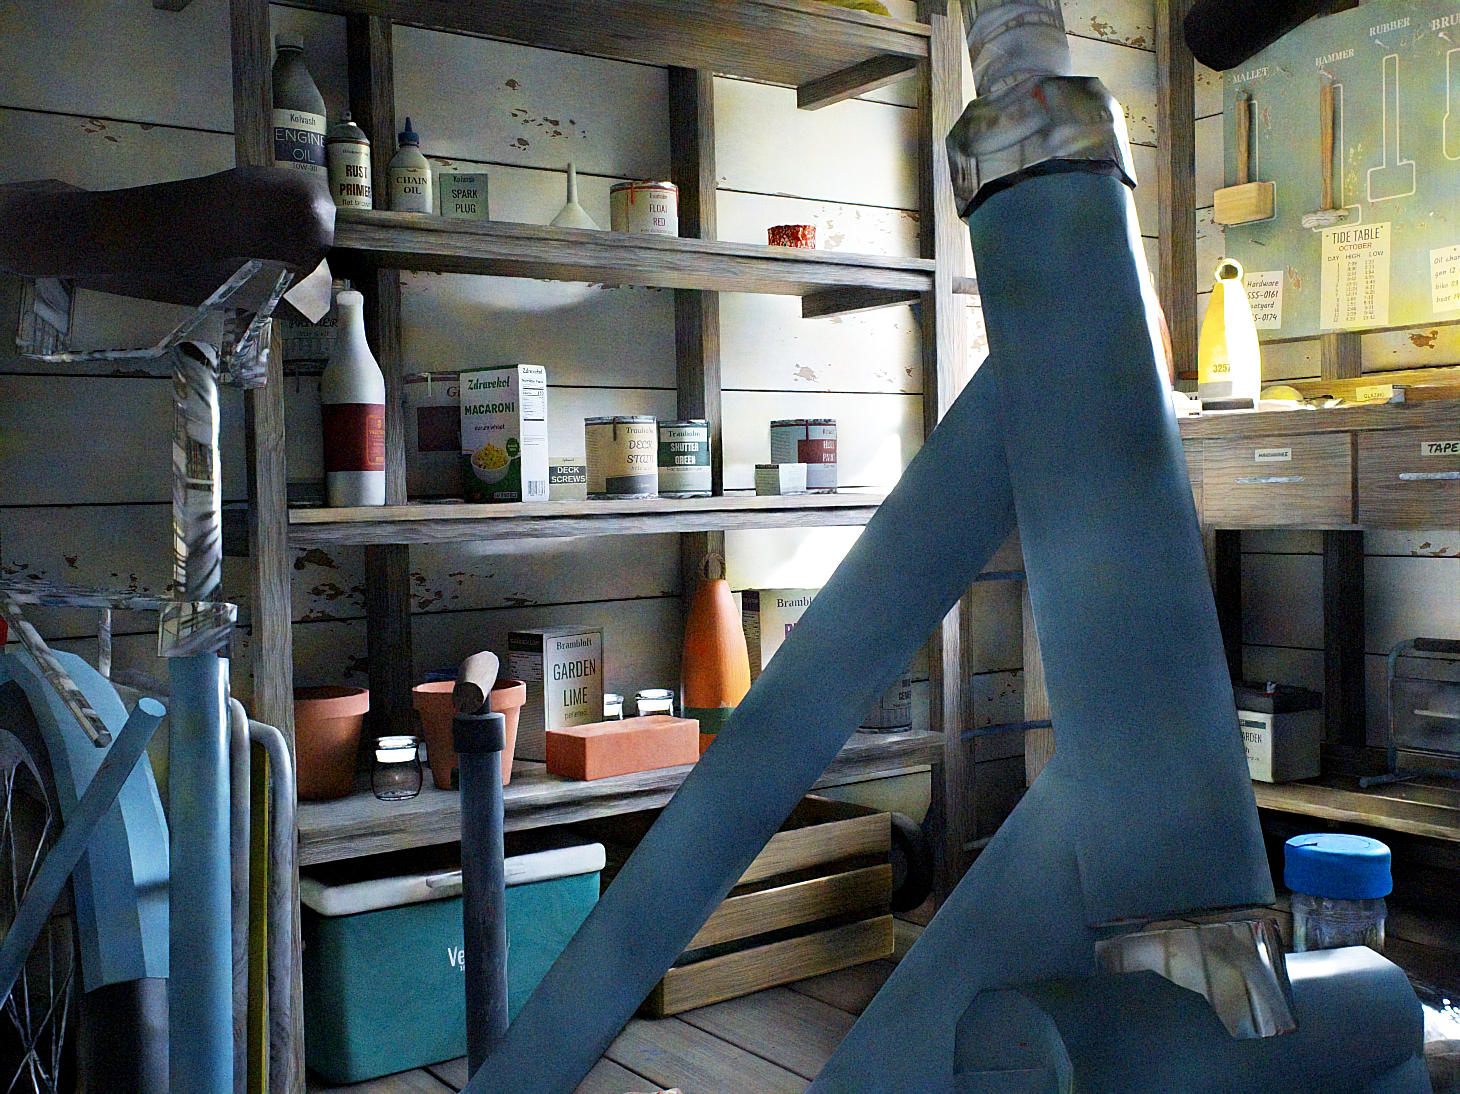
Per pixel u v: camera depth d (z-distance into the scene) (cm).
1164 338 308.3
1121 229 31.9
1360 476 252.7
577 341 271.2
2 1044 211.2
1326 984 29.4
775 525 241.2
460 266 240.5
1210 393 302.6
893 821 283.5
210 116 234.6
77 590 105.3
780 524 241.7
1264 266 334.2
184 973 72.5
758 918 240.4
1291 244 328.8
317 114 211.5
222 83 235.6
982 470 33.0
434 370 255.8
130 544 228.7
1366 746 331.3
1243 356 300.1
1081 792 29.4
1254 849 28.6
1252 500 269.3
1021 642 335.2
